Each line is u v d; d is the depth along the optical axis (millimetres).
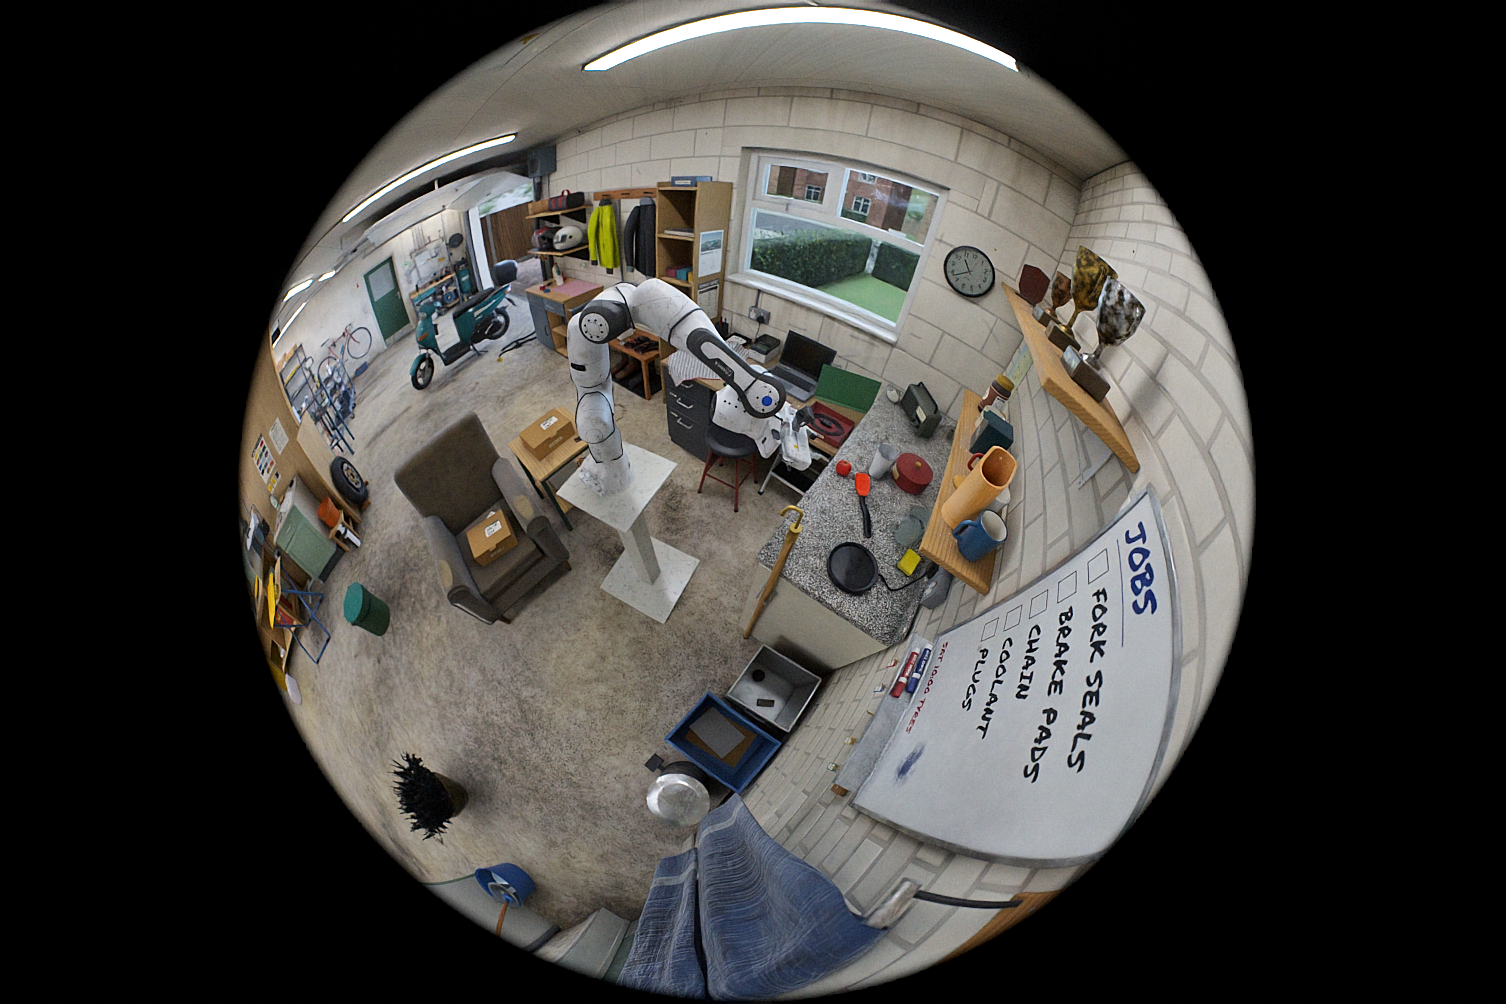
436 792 569
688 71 603
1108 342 256
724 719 1439
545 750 1174
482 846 597
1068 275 640
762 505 2284
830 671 1468
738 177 1387
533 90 381
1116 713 112
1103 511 307
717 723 1422
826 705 1125
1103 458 338
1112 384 346
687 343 647
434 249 3355
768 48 368
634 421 2655
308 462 876
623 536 1444
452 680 1243
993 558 628
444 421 2479
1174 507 143
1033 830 96
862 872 241
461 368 3062
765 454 834
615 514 1078
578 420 820
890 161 926
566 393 2820
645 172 1599
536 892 495
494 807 840
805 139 1032
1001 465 568
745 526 2171
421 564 1616
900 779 383
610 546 1972
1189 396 115
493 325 3157
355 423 2341
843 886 231
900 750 459
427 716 1030
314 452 990
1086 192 350
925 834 222
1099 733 118
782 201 1444
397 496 1884
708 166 1399
